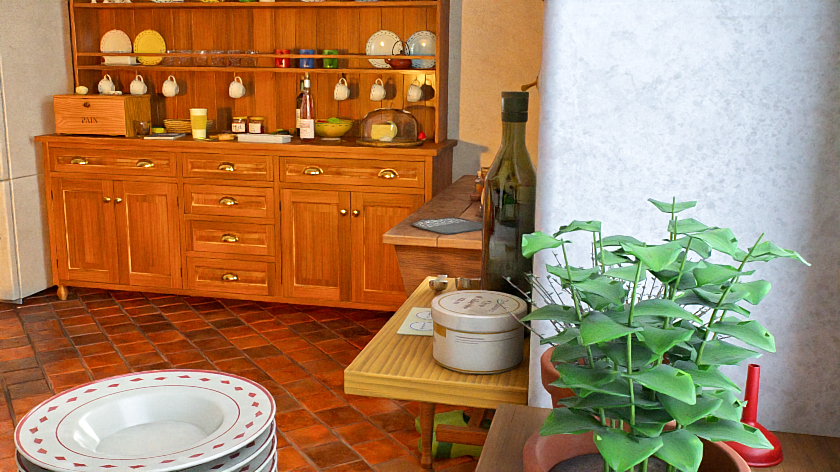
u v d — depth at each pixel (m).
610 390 0.428
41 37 4.531
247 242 4.266
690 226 0.454
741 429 0.451
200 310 4.444
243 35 4.578
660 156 0.751
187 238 4.332
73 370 3.579
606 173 0.765
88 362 3.676
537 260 0.803
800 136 0.721
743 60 0.720
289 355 3.786
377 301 4.162
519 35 4.257
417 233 2.513
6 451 2.840
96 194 4.411
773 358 0.763
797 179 0.729
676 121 0.742
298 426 3.055
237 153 4.174
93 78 4.738
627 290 0.447
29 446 0.717
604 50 0.744
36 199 4.565
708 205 0.750
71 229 4.483
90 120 4.356
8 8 4.273
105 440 0.792
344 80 4.354
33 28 4.465
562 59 0.754
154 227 4.365
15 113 4.367
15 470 2.707
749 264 0.752
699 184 0.748
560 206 0.780
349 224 4.115
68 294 4.718
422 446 2.734
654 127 0.747
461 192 3.304
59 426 0.763
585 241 0.781
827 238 0.733
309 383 3.460
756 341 0.414
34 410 0.788
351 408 3.217
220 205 4.261
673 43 0.730
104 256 4.474
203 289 4.370
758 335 0.420
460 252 2.478
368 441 2.952
